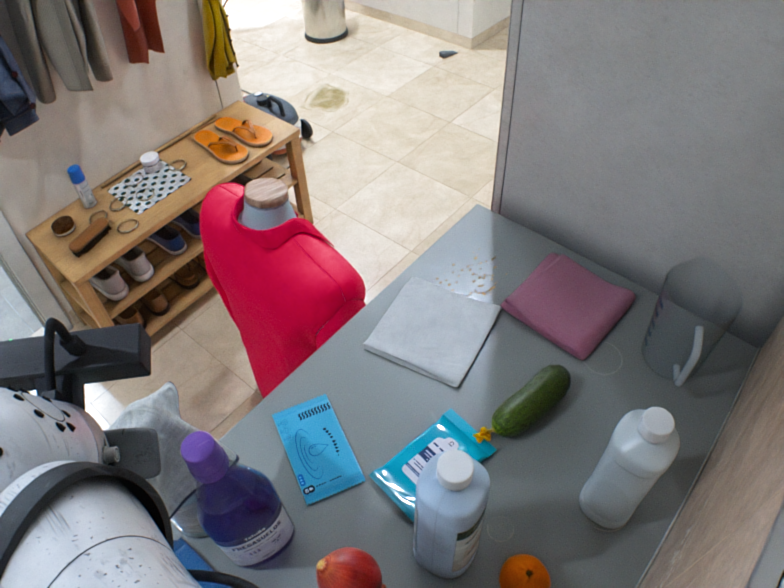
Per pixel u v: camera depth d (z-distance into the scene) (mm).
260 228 1259
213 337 2086
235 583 320
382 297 994
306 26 3467
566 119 924
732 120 742
